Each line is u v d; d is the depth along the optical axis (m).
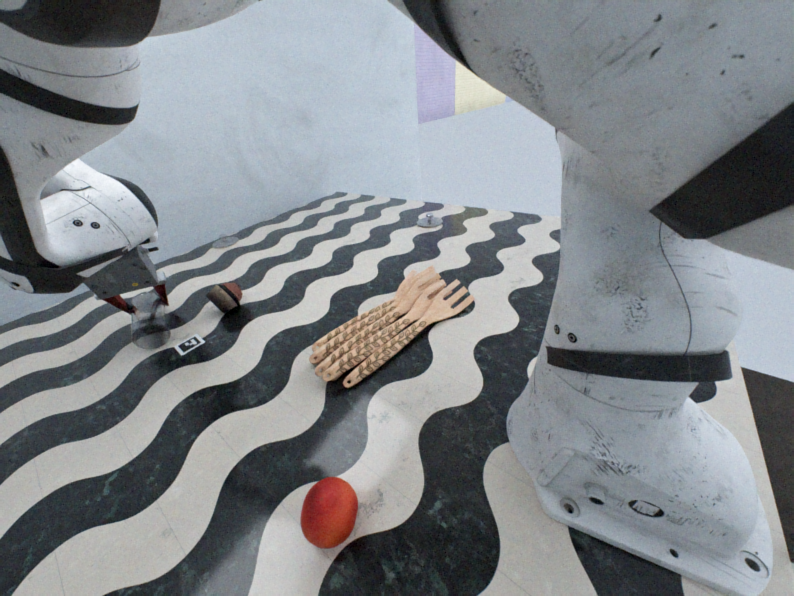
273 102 1.116
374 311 0.531
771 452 1.107
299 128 1.227
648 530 0.262
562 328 0.237
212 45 0.923
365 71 1.406
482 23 0.121
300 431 0.388
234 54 0.975
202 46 0.905
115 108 0.247
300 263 0.804
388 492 0.317
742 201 0.101
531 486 0.308
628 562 0.253
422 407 0.398
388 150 1.687
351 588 0.258
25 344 0.619
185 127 0.929
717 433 0.251
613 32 0.102
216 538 0.299
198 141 0.966
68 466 0.380
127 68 0.235
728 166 0.096
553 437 0.271
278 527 0.301
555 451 0.269
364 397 0.421
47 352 0.588
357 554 0.277
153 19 0.135
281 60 1.096
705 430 0.245
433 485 0.318
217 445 0.383
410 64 1.629
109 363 0.541
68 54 0.199
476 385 0.419
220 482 0.344
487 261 0.708
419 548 0.276
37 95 0.209
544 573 0.253
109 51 0.213
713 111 0.096
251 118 1.072
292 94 1.164
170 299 0.714
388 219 1.020
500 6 0.112
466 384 0.422
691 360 0.181
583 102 0.122
